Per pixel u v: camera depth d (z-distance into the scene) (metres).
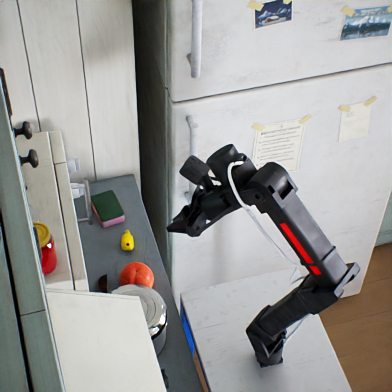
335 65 2.125
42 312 0.530
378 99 2.275
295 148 2.326
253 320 1.801
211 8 1.870
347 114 2.283
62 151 1.963
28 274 0.550
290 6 1.931
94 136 2.135
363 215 2.690
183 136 2.161
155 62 2.177
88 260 2.085
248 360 1.872
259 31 1.963
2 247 0.561
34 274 0.550
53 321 1.004
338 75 2.163
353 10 1.997
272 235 2.625
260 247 2.657
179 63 1.967
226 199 1.539
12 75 1.911
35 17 1.810
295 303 1.621
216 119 2.149
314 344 1.902
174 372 1.883
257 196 1.489
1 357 0.506
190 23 1.885
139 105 2.587
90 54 1.930
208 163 1.501
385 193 2.631
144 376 1.018
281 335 1.824
